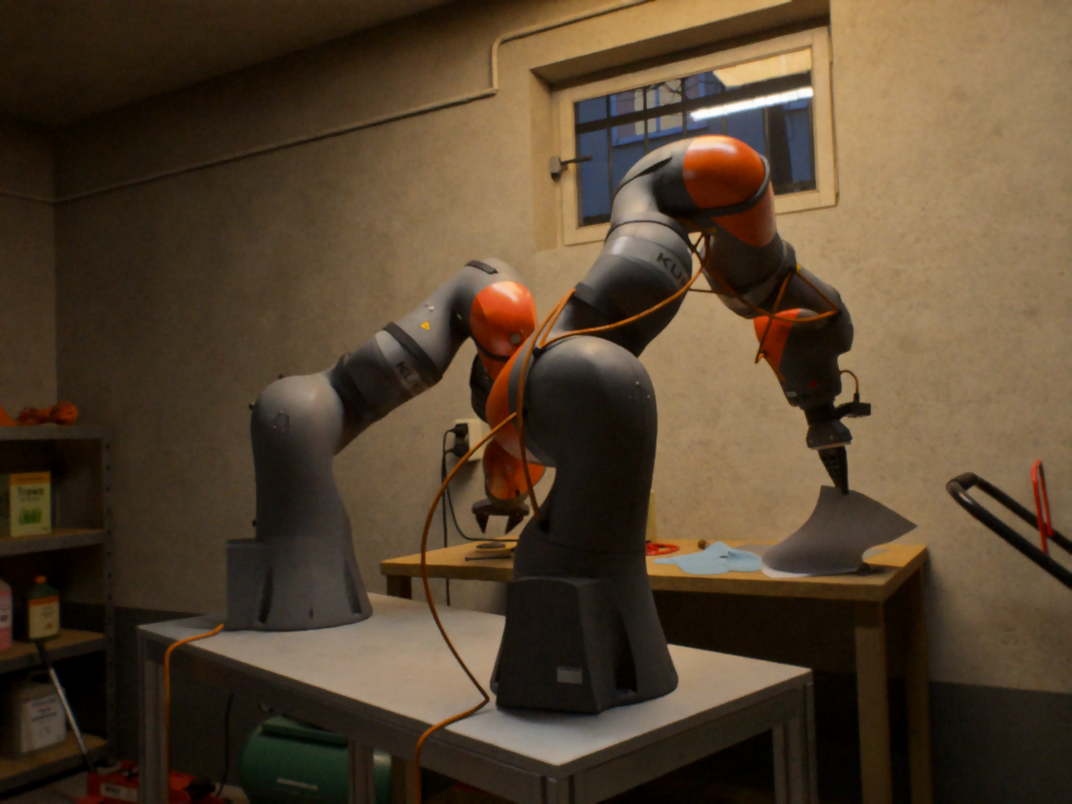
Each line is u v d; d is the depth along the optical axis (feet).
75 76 10.126
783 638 7.074
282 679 4.226
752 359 7.228
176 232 10.523
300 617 5.228
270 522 5.366
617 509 3.678
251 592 5.330
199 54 9.670
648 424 3.716
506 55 8.389
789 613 7.055
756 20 7.454
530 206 8.238
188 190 10.437
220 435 10.118
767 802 6.303
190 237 10.408
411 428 8.844
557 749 3.078
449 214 8.669
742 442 7.256
